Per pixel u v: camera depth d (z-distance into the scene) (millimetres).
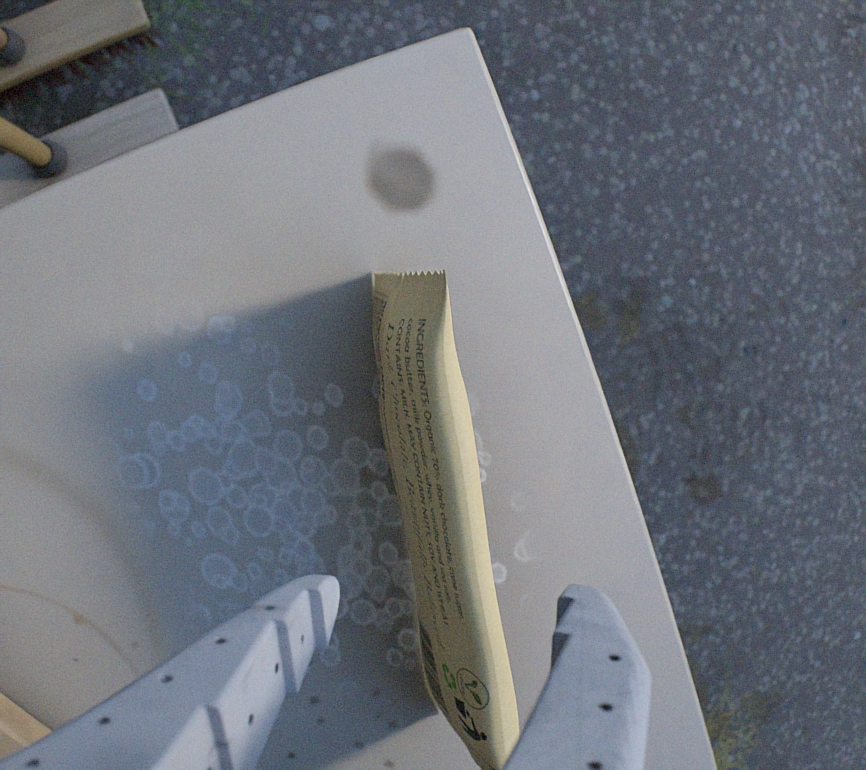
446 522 185
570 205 1145
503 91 1090
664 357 1229
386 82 220
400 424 193
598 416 255
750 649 1388
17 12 908
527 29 1083
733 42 1170
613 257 1177
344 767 254
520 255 239
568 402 251
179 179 210
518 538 255
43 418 211
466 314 238
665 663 281
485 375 243
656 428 1247
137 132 709
